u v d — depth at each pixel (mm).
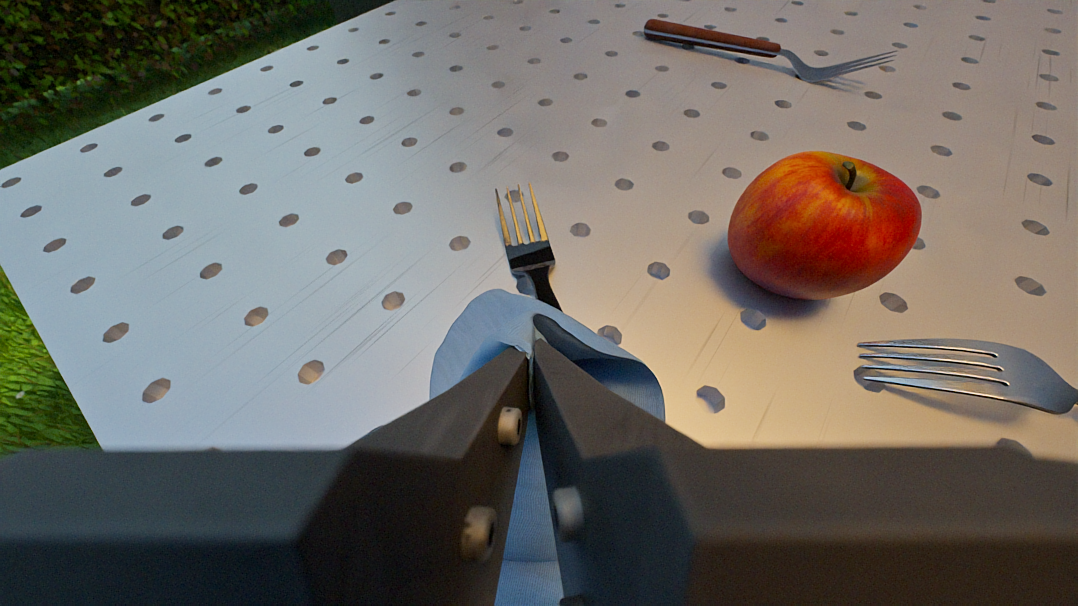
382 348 178
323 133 282
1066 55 304
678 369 167
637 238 211
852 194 142
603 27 367
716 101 286
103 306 199
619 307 186
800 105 279
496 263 205
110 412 166
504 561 124
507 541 116
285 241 220
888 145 248
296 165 261
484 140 269
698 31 322
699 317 181
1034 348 166
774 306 183
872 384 166
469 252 210
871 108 273
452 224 223
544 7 400
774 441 148
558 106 291
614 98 294
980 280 187
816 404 156
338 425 158
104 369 178
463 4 414
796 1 385
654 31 339
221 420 162
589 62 328
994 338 169
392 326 185
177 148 279
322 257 212
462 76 323
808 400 157
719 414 155
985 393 140
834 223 140
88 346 185
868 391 158
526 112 288
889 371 162
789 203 148
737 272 195
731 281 192
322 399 165
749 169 240
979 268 191
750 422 153
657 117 277
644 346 173
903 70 301
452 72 328
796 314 180
